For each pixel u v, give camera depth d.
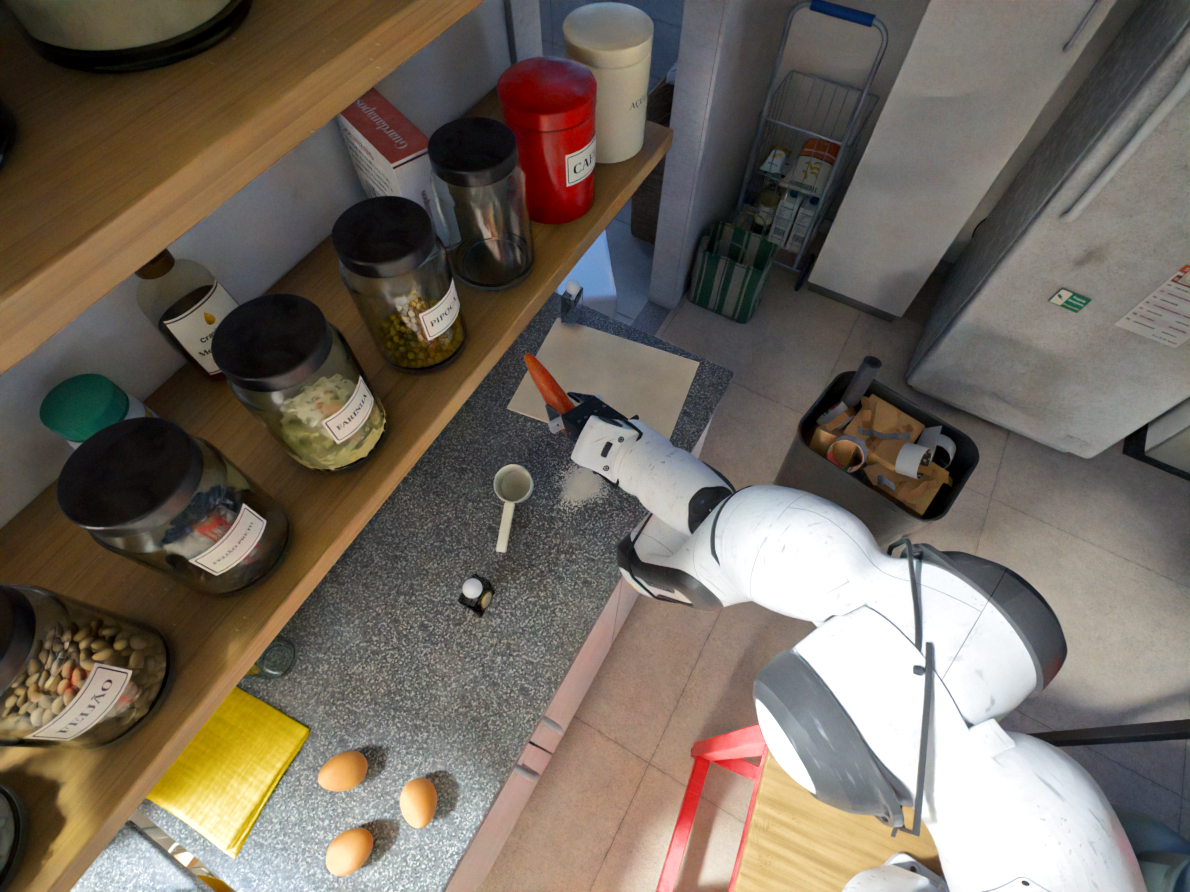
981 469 1.987
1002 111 1.529
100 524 0.349
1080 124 1.490
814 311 2.310
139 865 0.747
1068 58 1.386
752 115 2.073
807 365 2.186
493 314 0.606
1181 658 1.703
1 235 0.235
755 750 0.990
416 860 0.717
